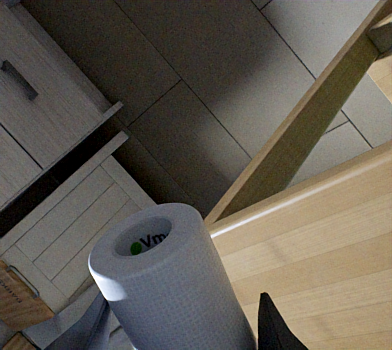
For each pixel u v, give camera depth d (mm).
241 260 332
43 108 1407
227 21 1219
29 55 1437
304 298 321
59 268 1404
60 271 1404
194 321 193
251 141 1396
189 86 1397
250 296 350
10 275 1317
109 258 197
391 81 567
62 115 1430
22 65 1416
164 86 1444
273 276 325
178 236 192
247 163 1450
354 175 249
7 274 1316
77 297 1404
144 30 1365
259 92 1290
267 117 1322
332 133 1249
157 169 1670
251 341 216
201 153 1522
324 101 479
